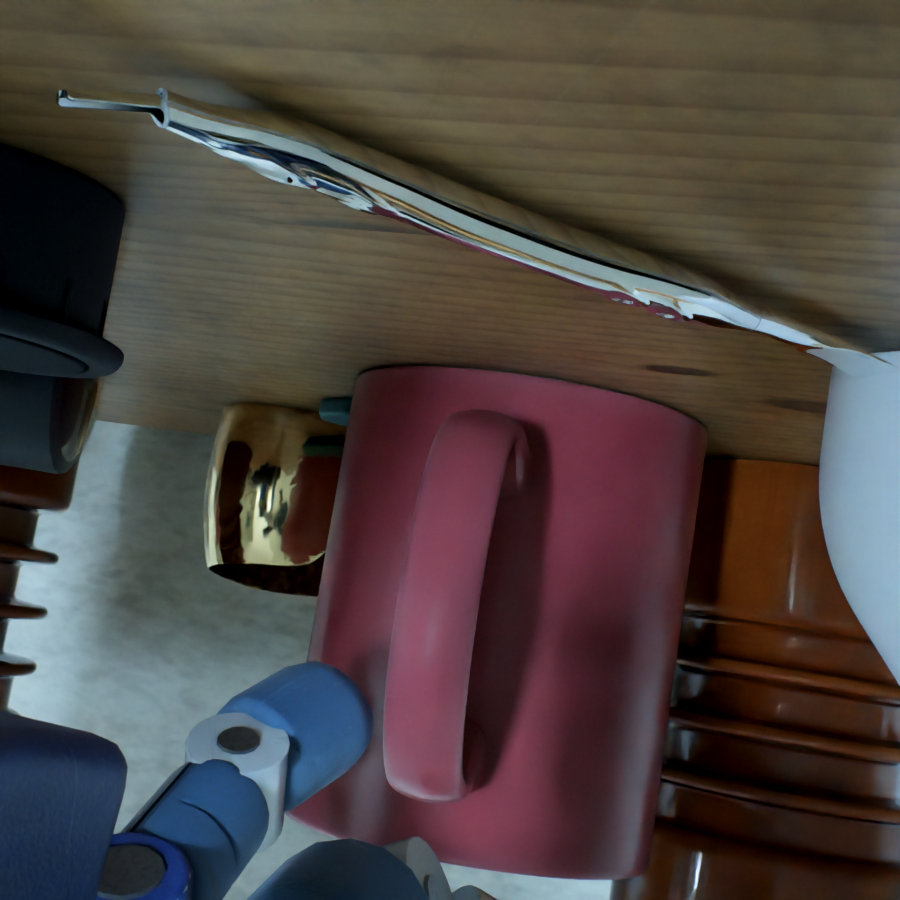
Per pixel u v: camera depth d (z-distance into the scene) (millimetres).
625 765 288
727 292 191
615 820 286
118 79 155
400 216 165
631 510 288
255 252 222
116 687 516
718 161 150
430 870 173
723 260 186
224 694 504
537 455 282
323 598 305
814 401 268
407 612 242
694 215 169
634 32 122
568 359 266
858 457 219
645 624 291
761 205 161
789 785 344
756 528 348
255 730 226
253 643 504
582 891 458
